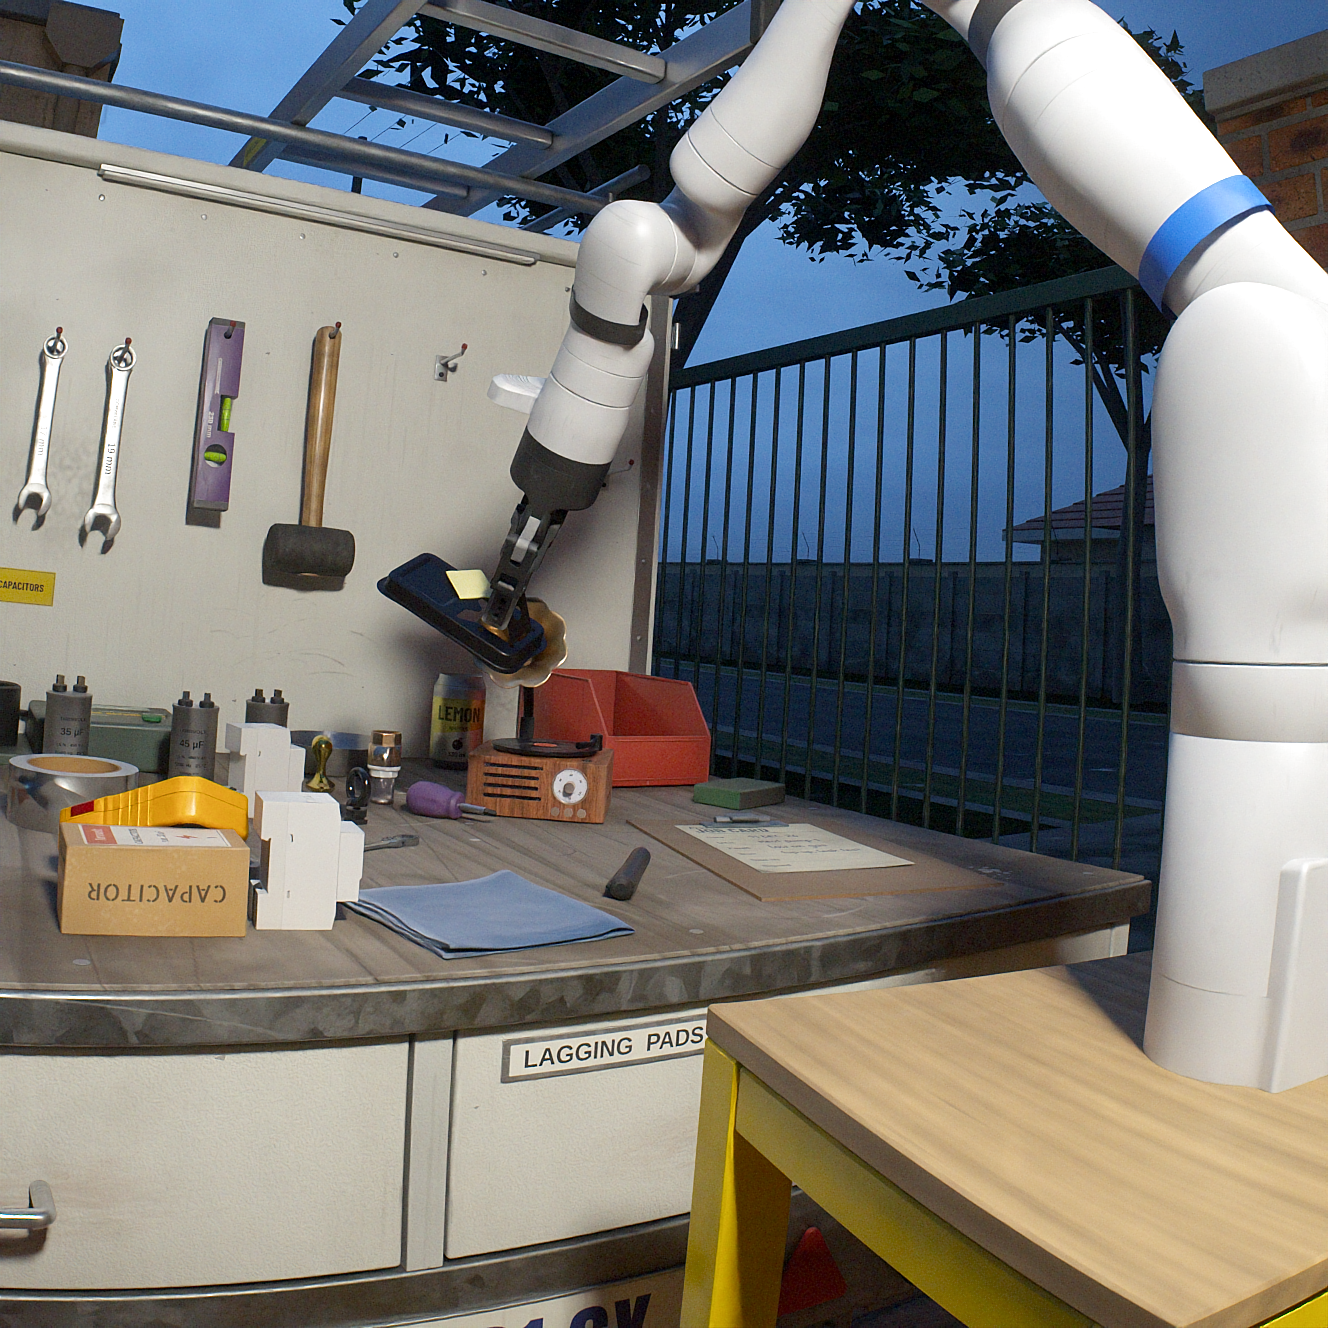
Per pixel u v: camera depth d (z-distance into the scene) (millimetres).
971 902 890
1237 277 546
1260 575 443
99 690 1349
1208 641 458
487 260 1676
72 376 1376
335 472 1531
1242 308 465
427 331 1618
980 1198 328
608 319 898
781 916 837
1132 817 6514
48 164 1385
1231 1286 251
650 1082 721
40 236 1373
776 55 799
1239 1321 243
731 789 1305
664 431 1808
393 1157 630
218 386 1413
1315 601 429
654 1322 691
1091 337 2793
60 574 1343
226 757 1377
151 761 1210
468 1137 655
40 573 1330
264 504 1479
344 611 1515
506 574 1049
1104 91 581
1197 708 458
